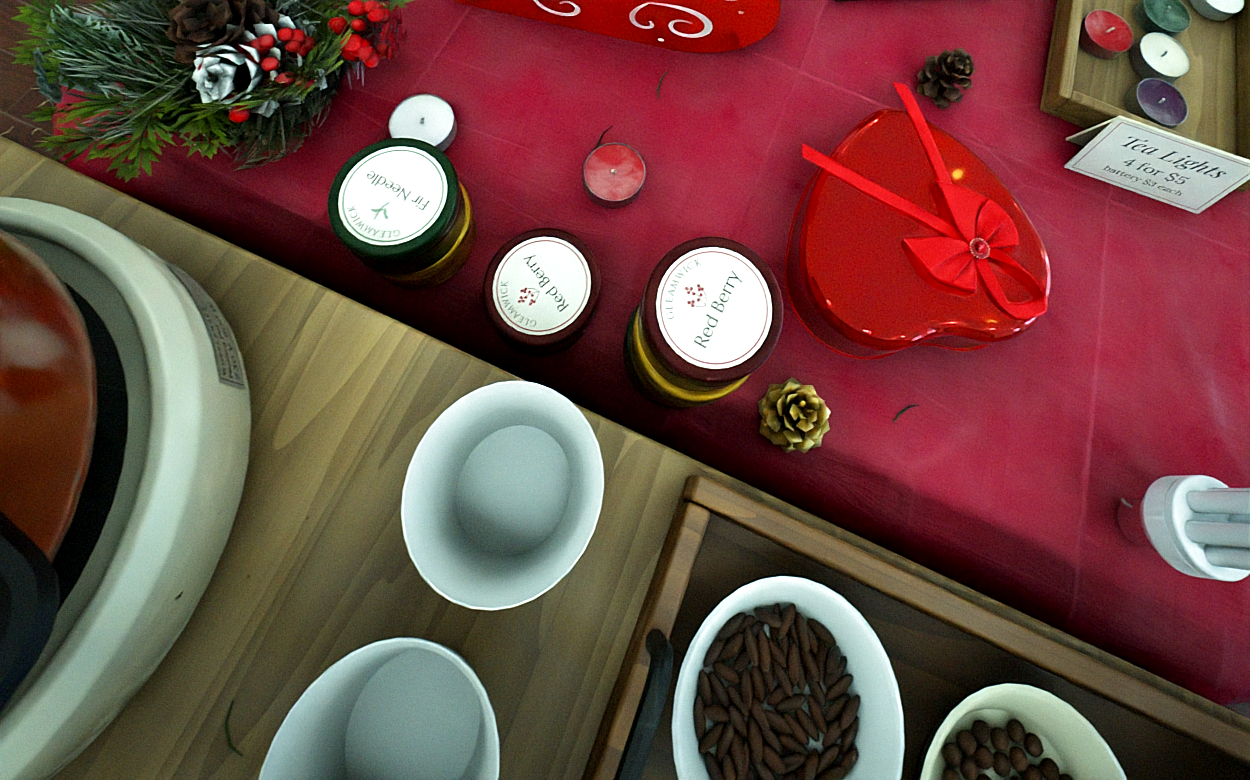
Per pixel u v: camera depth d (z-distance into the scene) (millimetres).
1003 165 536
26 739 200
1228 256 525
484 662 271
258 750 252
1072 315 488
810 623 280
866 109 545
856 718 267
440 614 276
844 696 270
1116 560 418
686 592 285
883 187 466
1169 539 375
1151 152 509
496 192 477
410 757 253
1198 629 406
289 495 288
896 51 575
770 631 277
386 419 305
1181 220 533
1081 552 418
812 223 449
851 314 423
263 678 261
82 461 207
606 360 435
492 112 504
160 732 251
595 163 482
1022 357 468
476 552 277
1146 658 402
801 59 559
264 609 270
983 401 453
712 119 524
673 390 355
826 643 277
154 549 224
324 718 236
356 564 280
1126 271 508
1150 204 537
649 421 425
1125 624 404
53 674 204
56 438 197
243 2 437
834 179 464
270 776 208
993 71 578
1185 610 410
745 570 291
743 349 329
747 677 268
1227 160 495
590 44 541
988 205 462
